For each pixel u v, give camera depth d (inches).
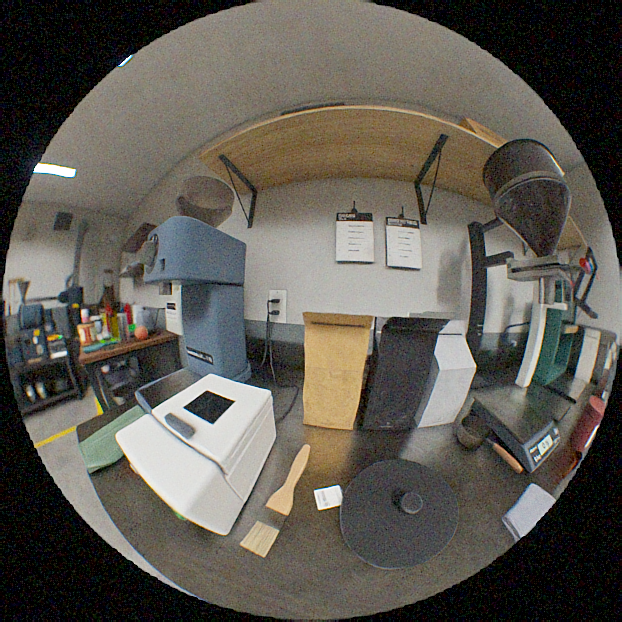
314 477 5.45
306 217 18.25
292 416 10.85
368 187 15.93
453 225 13.67
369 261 17.11
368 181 15.80
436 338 7.58
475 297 11.70
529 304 9.95
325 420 9.74
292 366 20.06
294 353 19.79
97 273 28.05
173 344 25.67
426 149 8.12
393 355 8.42
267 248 19.87
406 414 8.37
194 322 12.50
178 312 19.33
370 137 8.98
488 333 13.46
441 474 3.71
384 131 7.77
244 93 10.12
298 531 2.16
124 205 28.44
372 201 16.10
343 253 17.19
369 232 16.22
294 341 20.21
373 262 17.02
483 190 9.09
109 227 28.94
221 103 10.96
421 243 15.29
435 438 6.66
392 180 14.98
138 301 33.58
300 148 11.51
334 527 2.37
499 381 9.68
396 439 7.69
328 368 9.25
